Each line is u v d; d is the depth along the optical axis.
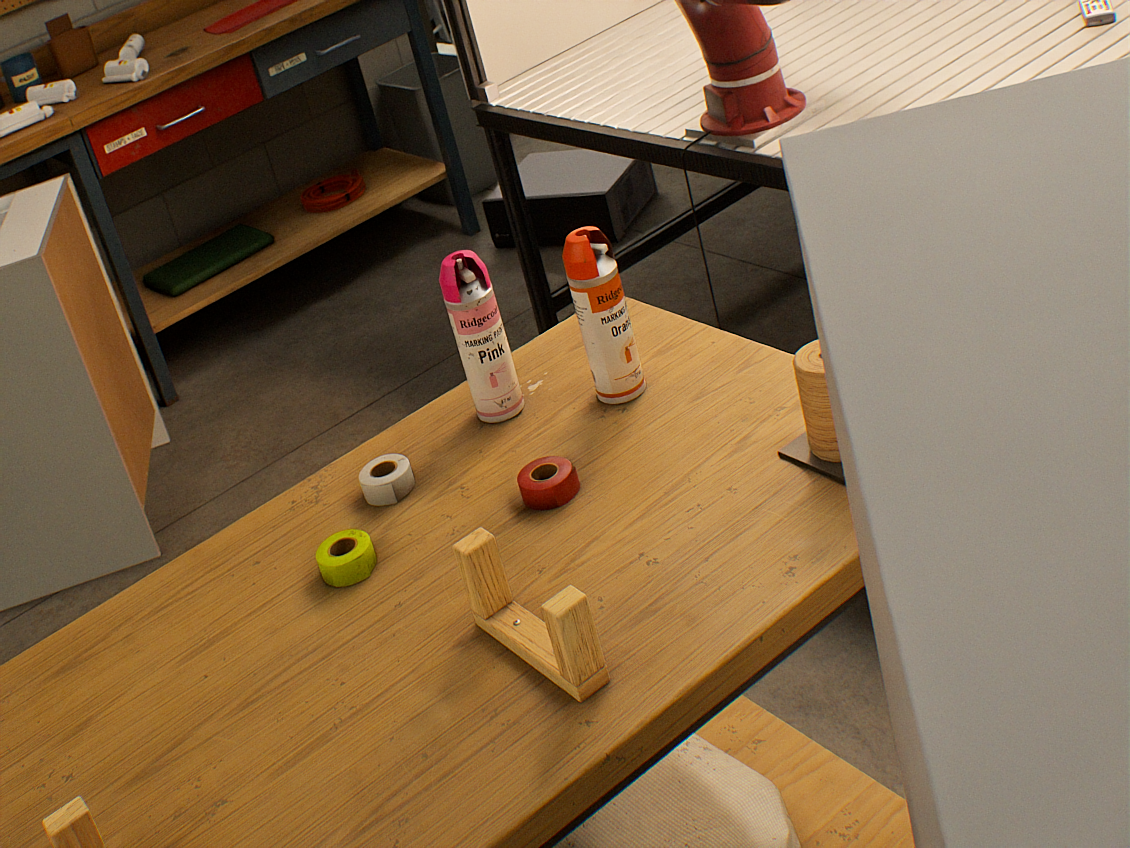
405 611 1.637
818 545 1.526
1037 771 0.583
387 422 3.870
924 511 0.703
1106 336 0.755
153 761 1.534
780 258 4.041
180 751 1.535
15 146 3.950
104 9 4.672
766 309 3.807
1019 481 0.699
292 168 5.123
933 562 0.678
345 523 1.839
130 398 3.845
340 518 1.853
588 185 4.477
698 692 1.403
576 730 1.388
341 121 5.195
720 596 1.500
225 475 3.874
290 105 5.078
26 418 3.441
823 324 0.831
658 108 3.100
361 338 4.386
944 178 0.901
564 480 1.725
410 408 3.901
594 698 1.420
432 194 5.221
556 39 3.660
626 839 1.948
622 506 1.694
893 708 1.080
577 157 4.719
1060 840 0.559
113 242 4.184
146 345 4.290
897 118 0.966
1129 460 0.689
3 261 3.359
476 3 3.514
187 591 1.807
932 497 0.708
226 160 4.984
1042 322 0.778
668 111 3.066
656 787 2.002
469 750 1.407
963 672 0.628
